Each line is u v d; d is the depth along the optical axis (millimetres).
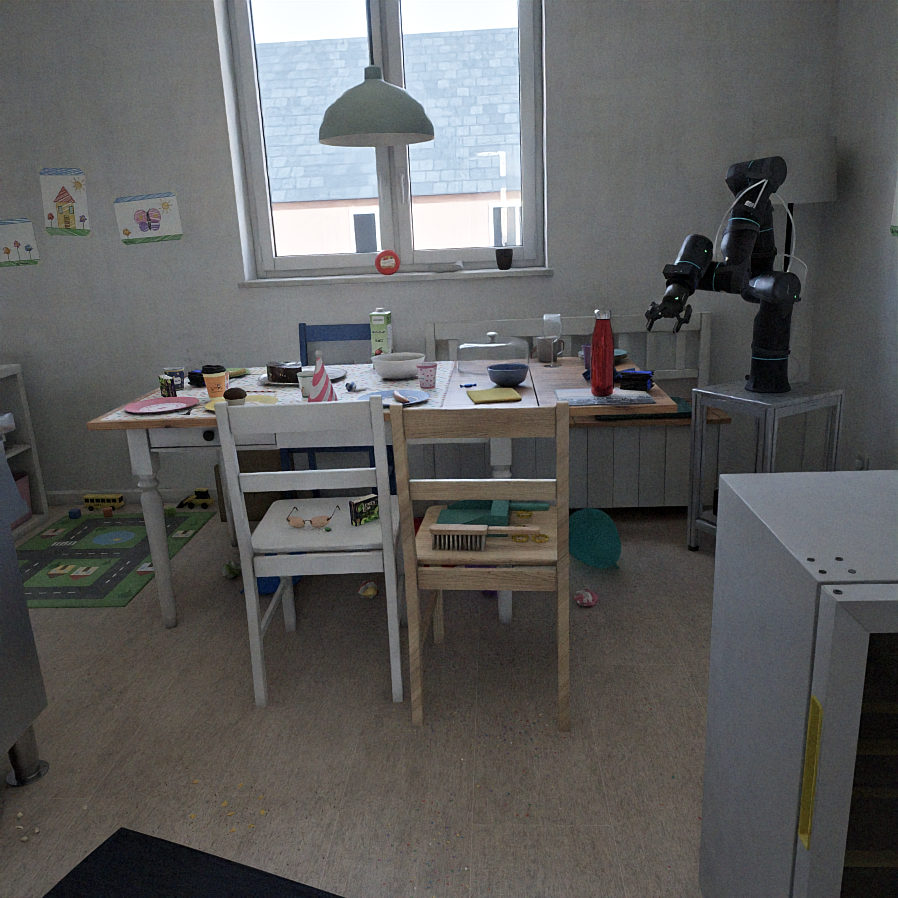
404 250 3651
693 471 2959
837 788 905
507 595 2511
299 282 3527
